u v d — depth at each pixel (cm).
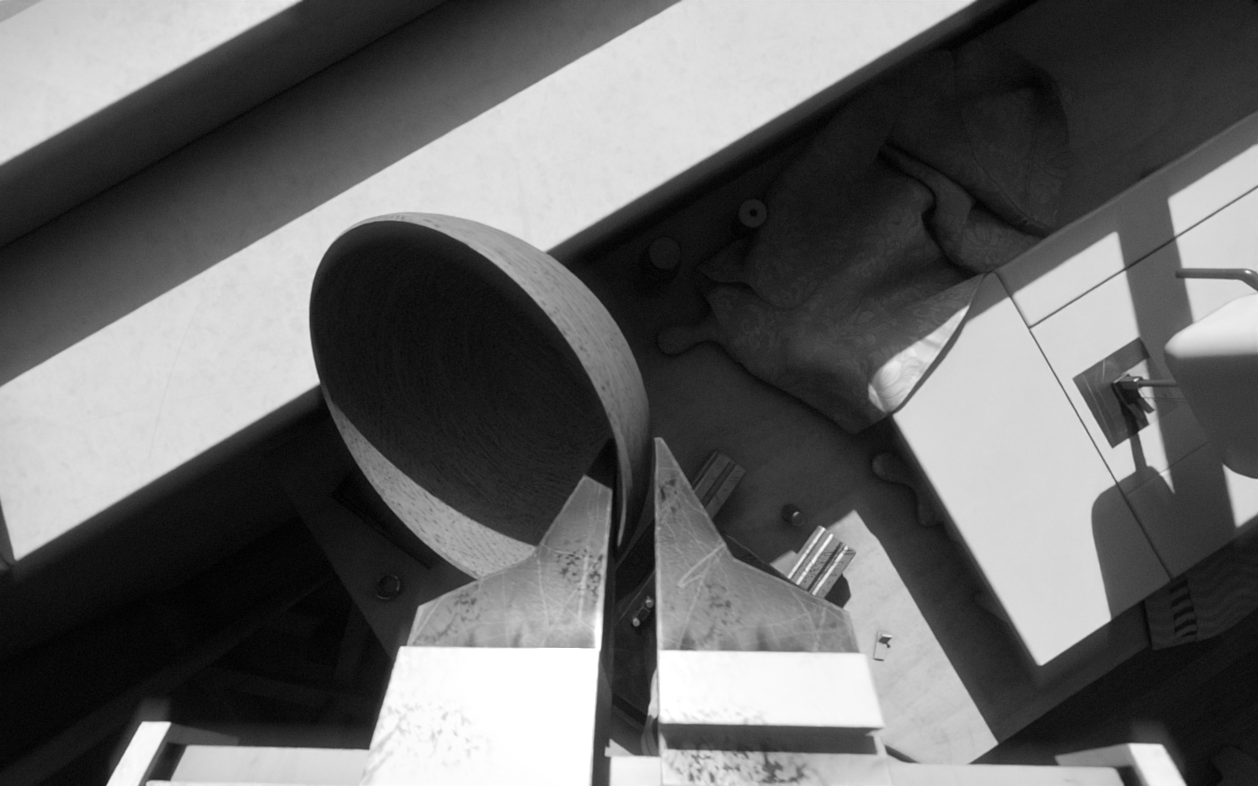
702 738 9.0
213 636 55.9
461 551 17.6
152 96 23.2
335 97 27.1
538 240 27.7
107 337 26.5
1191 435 42.7
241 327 26.9
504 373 18.9
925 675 49.6
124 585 81.0
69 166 24.1
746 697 8.6
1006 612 42.1
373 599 46.8
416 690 8.8
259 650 118.8
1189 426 42.6
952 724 49.8
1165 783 8.3
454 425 19.4
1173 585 49.9
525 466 19.1
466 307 17.4
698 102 28.1
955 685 49.8
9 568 26.6
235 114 26.4
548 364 17.6
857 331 43.9
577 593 10.2
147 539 59.4
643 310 48.0
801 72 28.4
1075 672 50.4
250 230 26.9
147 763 9.1
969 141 44.4
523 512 18.4
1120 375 42.3
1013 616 41.9
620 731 48.1
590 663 9.0
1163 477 42.5
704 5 28.1
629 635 42.5
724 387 48.5
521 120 27.6
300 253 27.0
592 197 27.8
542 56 27.6
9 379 26.3
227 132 26.8
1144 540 42.5
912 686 49.5
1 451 26.3
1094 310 42.2
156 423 26.7
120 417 26.6
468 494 18.9
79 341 26.5
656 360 48.1
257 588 118.7
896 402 40.9
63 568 50.5
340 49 26.3
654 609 42.6
